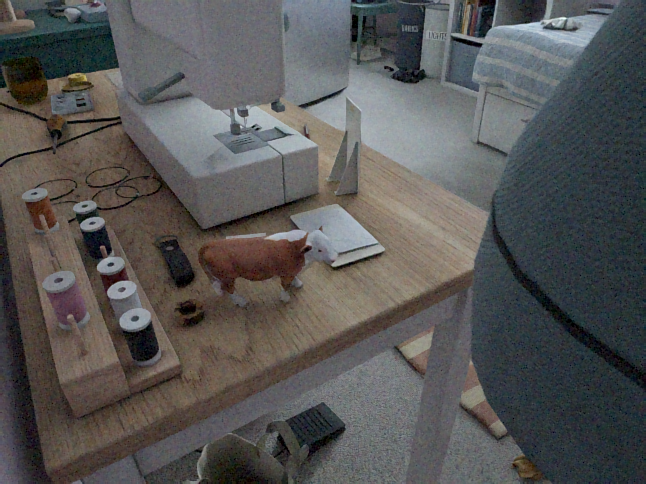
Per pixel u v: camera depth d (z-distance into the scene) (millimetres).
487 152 2575
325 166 751
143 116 721
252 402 488
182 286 515
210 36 492
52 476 347
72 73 1238
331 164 757
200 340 451
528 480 1092
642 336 130
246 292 507
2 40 1109
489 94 2489
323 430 1163
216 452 927
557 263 153
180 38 534
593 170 142
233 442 941
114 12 711
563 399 160
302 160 625
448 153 2565
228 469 985
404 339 593
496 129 2523
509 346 183
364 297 499
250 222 619
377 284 516
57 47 1190
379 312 481
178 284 518
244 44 514
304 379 518
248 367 424
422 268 539
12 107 972
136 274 532
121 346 425
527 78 2190
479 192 2214
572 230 146
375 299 497
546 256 158
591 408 150
